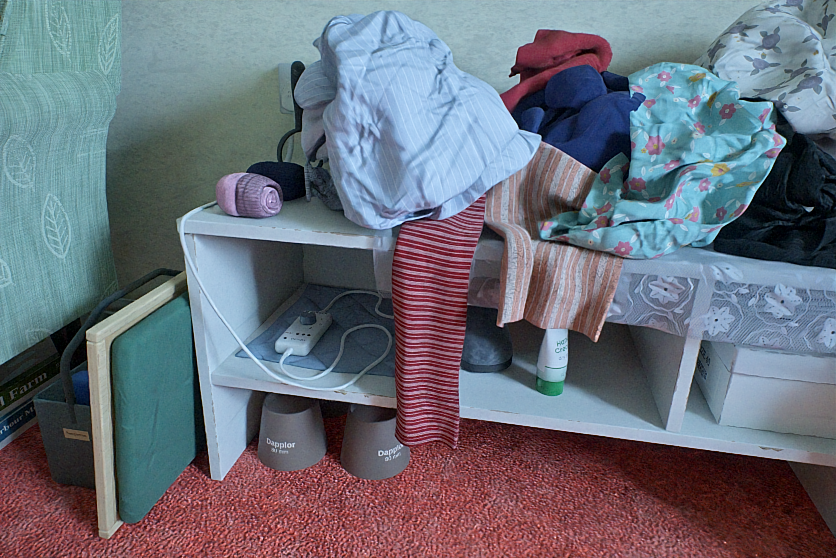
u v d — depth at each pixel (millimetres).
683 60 938
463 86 675
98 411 706
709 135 677
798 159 659
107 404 714
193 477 907
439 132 655
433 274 696
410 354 731
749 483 937
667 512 871
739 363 717
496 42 977
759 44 715
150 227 1224
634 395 817
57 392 877
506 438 1026
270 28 1035
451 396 748
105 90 894
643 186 657
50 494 863
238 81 1080
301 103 740
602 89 714
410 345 726
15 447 959
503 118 690
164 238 1227
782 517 869
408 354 731
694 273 650
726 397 741
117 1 935
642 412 778
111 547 776
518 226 683
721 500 899
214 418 860
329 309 1045
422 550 789
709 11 907
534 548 798
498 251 677
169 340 759
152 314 751
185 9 1050
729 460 990
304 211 798
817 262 642
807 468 925
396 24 685
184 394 835
